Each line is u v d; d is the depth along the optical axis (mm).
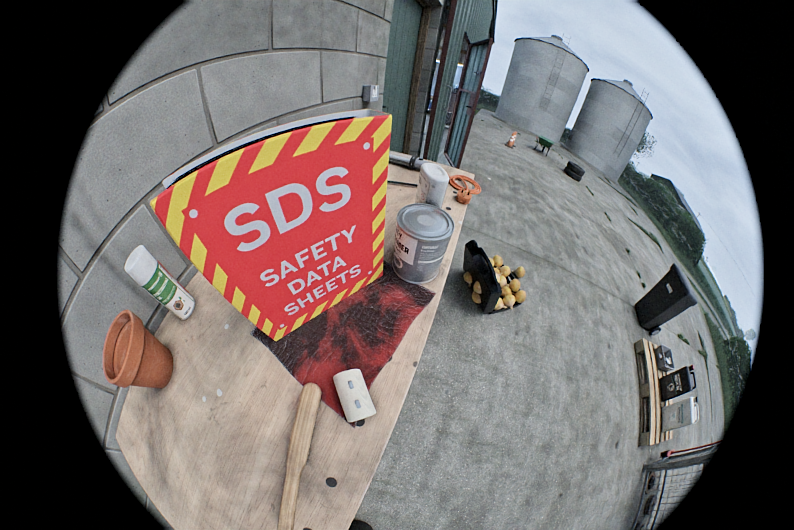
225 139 309
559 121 7342
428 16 801
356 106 748
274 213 175
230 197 128
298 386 276
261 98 334
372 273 396
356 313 373
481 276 1194
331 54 430
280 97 388
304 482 179
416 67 1234
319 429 241
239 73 223
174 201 86
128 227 136
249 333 309
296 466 172
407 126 1732
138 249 151
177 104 134
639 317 1542
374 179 240
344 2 272
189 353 245
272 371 280
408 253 366
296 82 400
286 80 364
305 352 313
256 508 118
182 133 187
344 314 368
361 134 181
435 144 2072
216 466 139
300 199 188
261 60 248
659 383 895
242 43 164
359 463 218
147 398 138
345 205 239
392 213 566
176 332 257
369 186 243
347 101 675
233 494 118
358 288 397
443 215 378
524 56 5571
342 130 164
